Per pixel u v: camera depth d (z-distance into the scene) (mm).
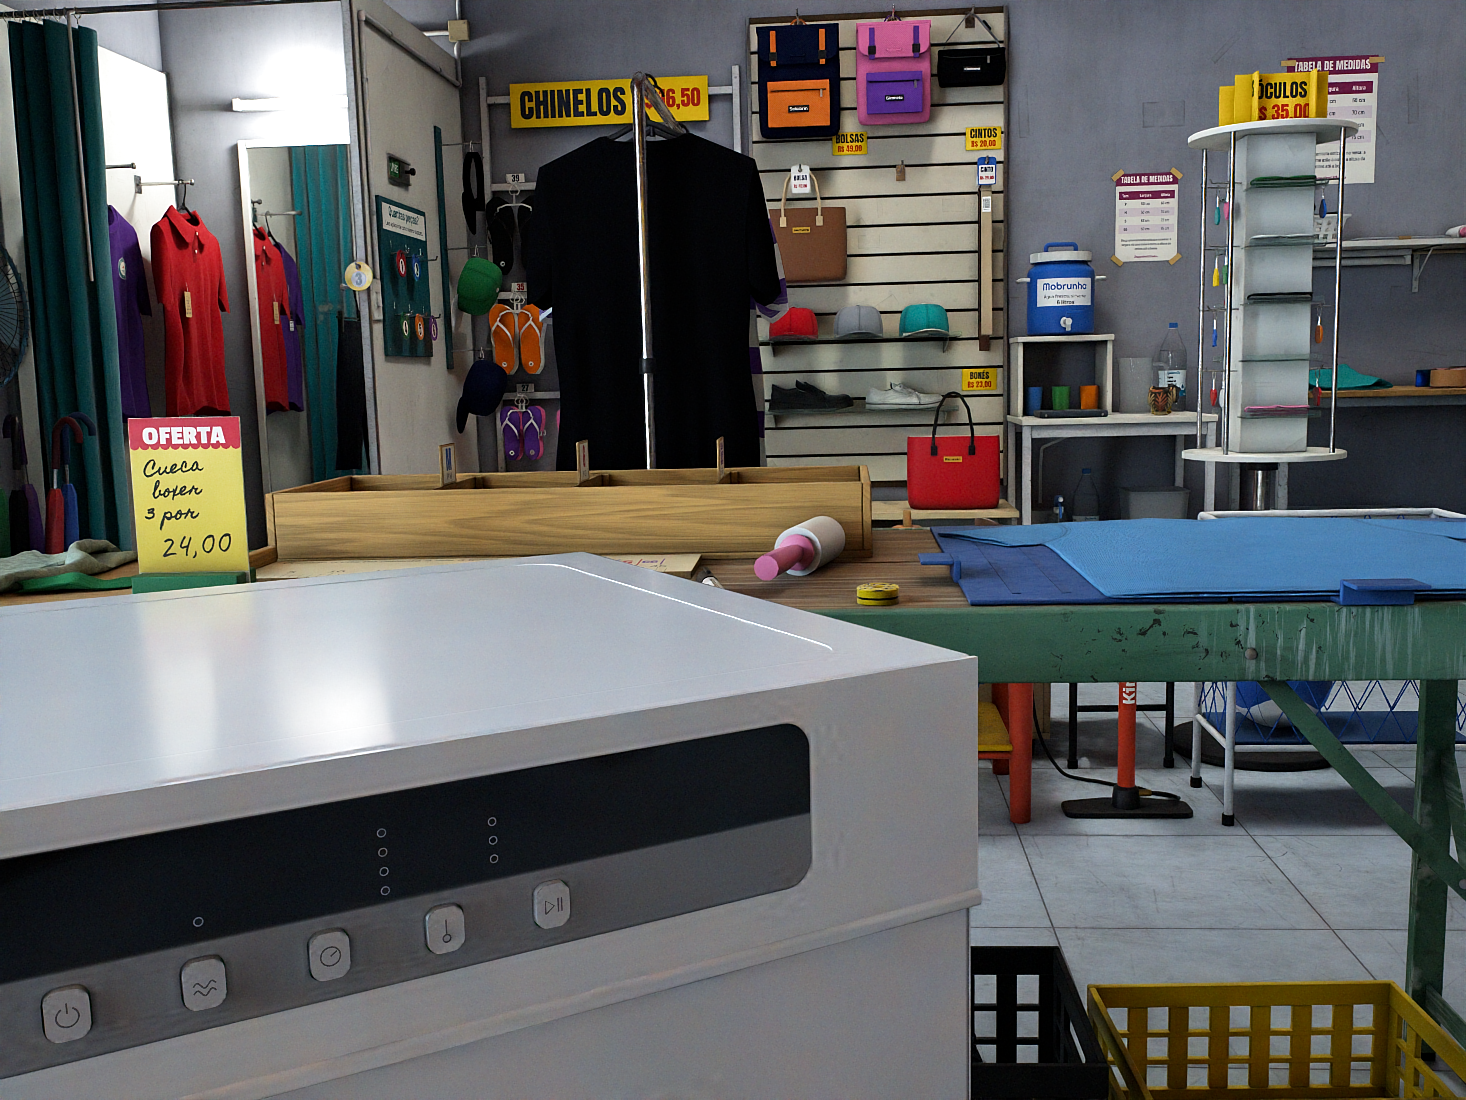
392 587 948
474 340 4891
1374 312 4637
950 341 4744
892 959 675
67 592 1403
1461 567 1274
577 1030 592
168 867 495
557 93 4720
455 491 1539
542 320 2881
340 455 4004
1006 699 3044
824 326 4771
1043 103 4626
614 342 2707
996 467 4464
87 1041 488
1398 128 4547
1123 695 2758
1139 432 4336
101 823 482
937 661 664
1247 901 2321
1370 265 4616
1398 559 1333
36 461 4023
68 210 3811
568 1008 578
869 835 651
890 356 4768
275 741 548
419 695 623
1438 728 1715
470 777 548
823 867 640
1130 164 4632
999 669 1170
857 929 650
